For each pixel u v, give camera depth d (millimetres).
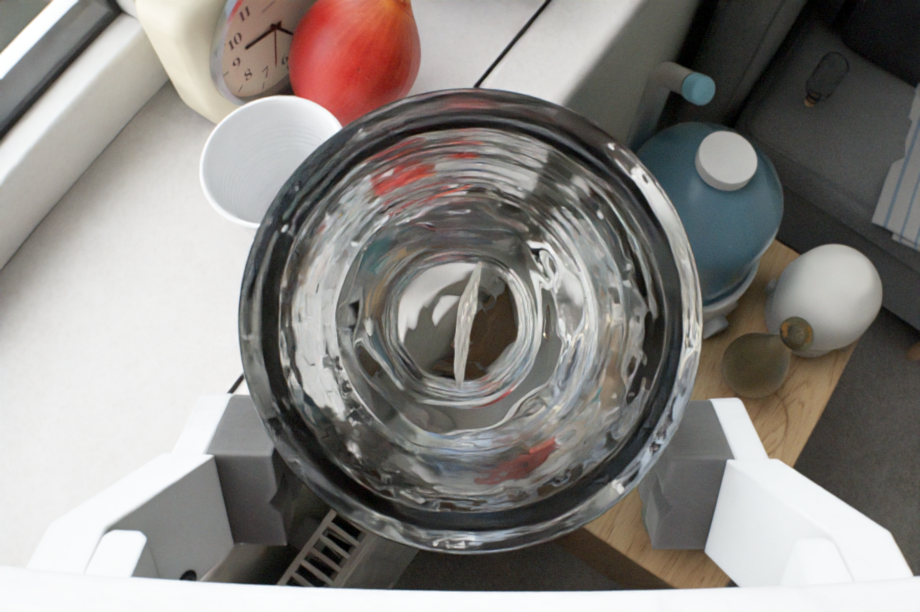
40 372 403
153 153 446
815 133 1084
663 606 76
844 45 1143
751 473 106
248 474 111
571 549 1130
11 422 394
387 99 413
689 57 1273
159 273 422
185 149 447
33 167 399
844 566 89
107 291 419
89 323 413
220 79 392
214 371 406
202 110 429
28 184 403
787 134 1091
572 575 1305
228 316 415
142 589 77
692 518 115
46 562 88
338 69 393
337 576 625
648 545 791
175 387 403
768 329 858
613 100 889
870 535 93
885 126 1081
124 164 443
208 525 111
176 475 104
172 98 458
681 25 1009
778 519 102
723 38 1006
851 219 1096
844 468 1366
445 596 78
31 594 74
